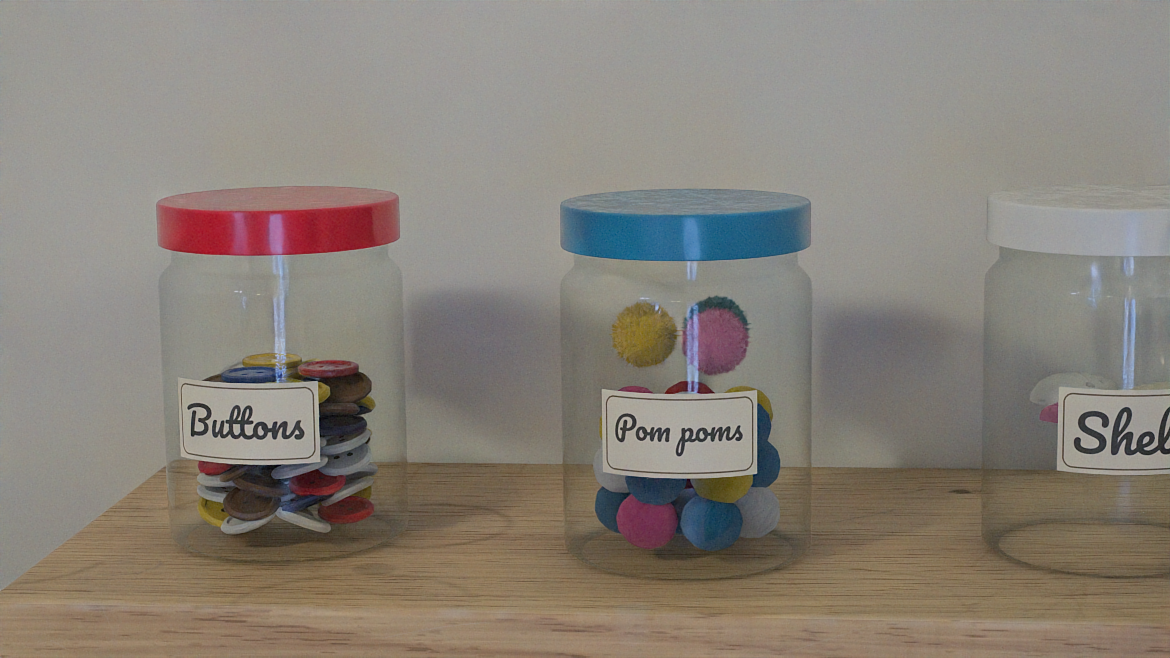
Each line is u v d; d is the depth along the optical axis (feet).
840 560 2.354
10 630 2.252
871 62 2.711
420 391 2.841
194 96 2.813
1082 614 2.150
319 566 2.360
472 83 2.770
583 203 2.334
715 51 2.730
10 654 2.256
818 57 2.717
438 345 2.829
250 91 2.804
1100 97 2.687
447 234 2.805
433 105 2.780
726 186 2.755
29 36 2.825
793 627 2.159
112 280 2.864
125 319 2.870
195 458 2.375
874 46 2.707
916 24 2.697
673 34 2.732
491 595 2.243
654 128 2.754
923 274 2.745
